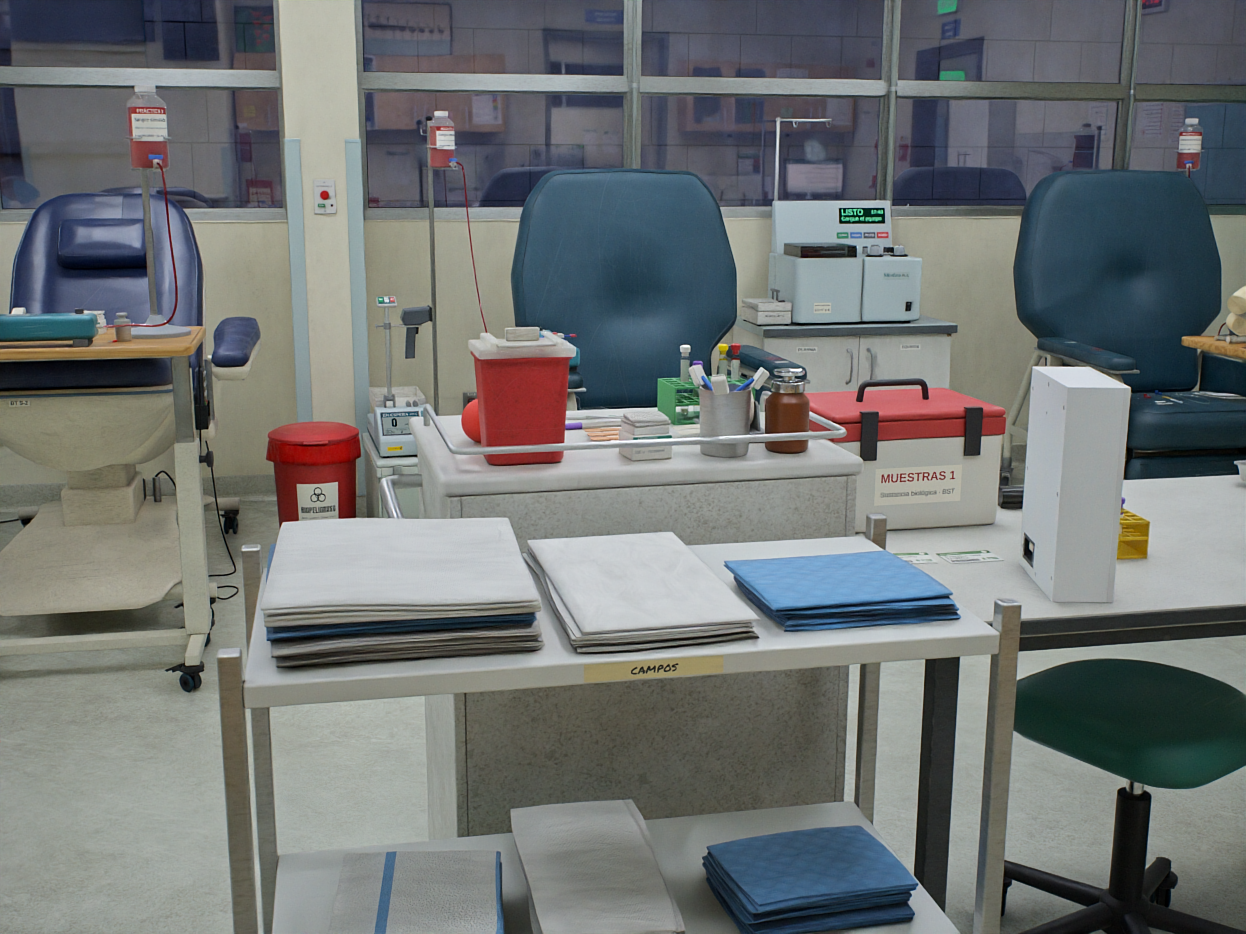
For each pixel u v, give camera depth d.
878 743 3.219
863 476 2.183
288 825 2.814
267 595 1.324
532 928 1.480
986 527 2.242
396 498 1.931
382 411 4.586
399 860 1.574
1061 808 2.900
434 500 1.898
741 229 5.666
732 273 4.908
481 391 1.778
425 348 5.507
